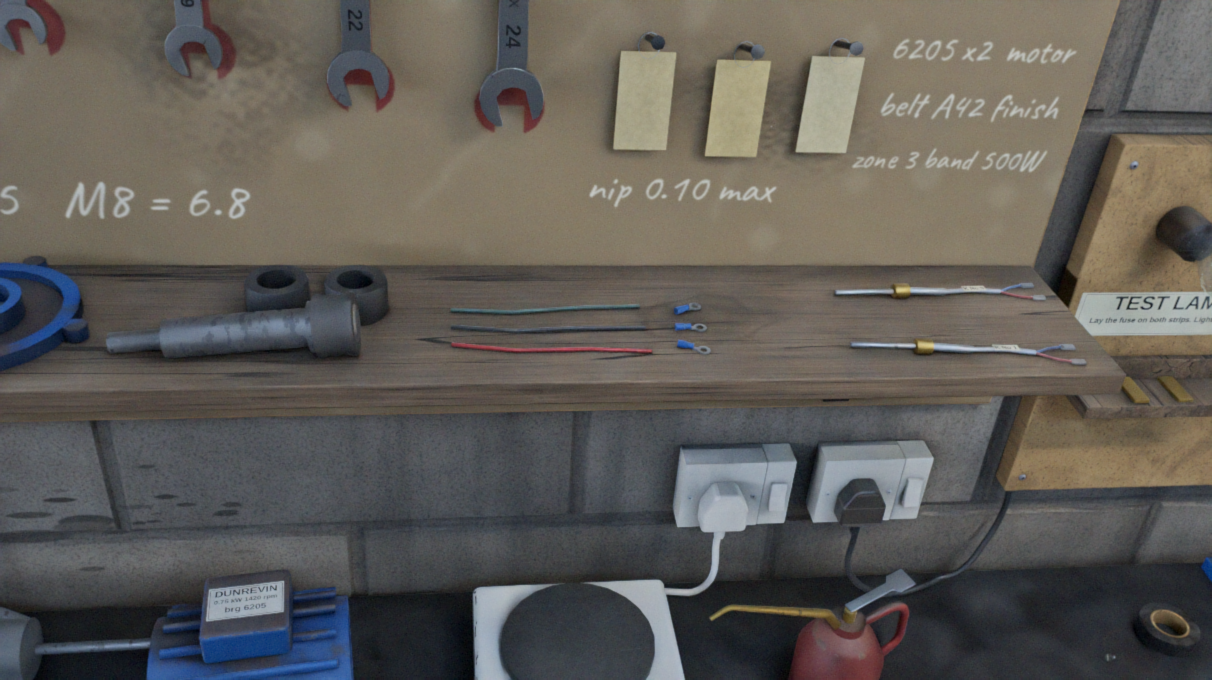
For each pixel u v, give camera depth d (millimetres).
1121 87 1006
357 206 950
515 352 882
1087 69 968
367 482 1139
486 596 1129
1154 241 1061
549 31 888
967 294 1014
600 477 1176
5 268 907
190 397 816
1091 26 946
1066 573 1307
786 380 879
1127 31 971
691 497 1160
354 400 836
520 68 881
